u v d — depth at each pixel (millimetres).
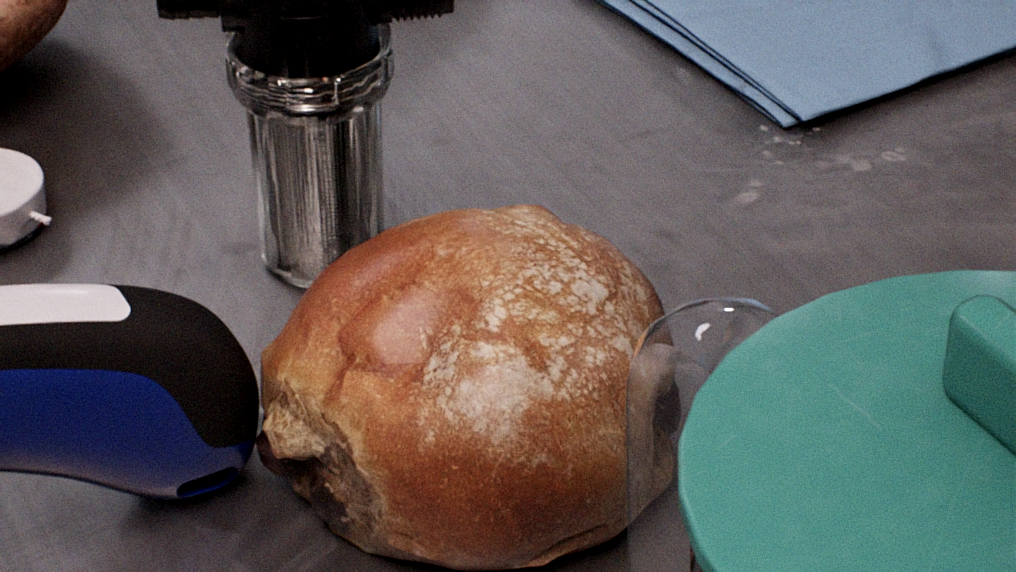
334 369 502
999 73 697
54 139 670
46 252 620
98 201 641
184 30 727
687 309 593
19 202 616
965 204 635
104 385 493
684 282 604
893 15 718
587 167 654
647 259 613
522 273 499
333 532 521
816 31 709
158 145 667
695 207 635
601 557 512
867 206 634
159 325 499
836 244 618
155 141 669
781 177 648
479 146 664
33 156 662
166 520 525
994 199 637
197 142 668
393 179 649
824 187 643
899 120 674
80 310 491
